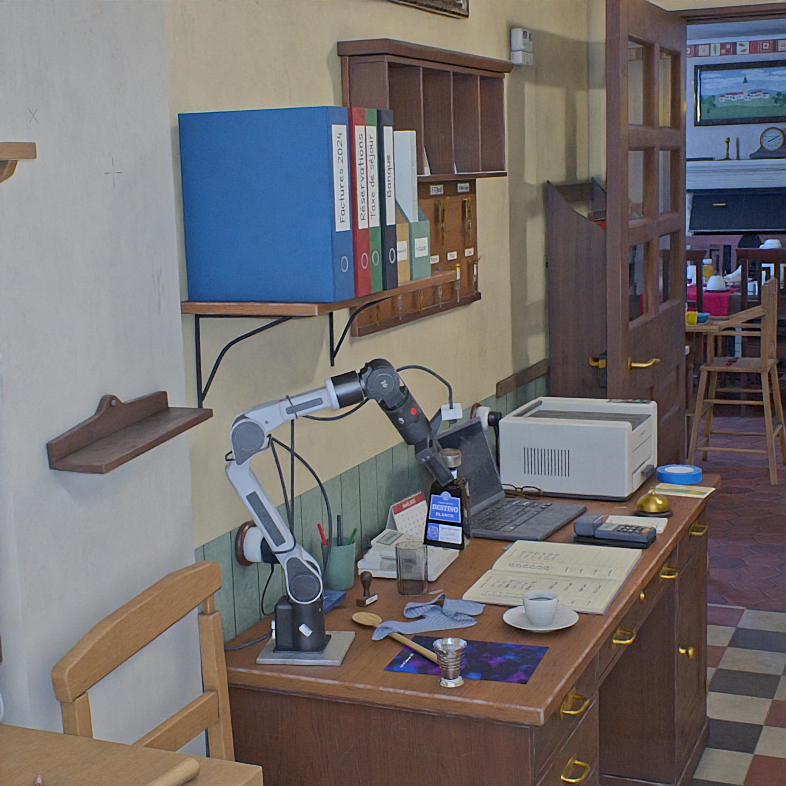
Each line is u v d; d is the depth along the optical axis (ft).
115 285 6.647
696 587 11.747
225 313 7.350
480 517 10.518
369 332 9.727
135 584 6.902
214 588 7.249
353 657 7.774
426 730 7.336
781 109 33.762
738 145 34.325
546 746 7.395
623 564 9.245
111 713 6.745
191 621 7.424
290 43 8.626
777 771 11.654
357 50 9.196
